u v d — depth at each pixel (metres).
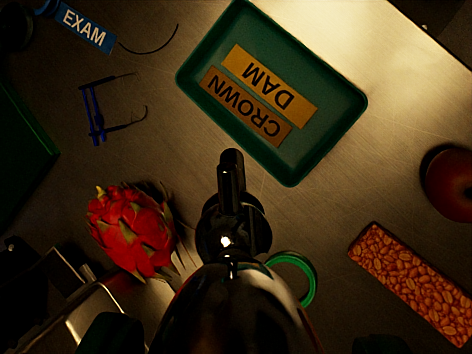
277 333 0.069
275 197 0.390
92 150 0.483
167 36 0.463
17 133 0.515
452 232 0.320
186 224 0.422
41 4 0.549
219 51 0.433
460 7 1.075
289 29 0.410
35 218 0.507
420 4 1.122
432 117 0.344
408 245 0.333
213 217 0.124
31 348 0.412
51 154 0.488
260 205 0.140
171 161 0.440
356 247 0.339
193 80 0.438
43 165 0.490
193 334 0.070
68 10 0.524
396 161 0.350
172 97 0.450
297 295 0.364
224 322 0.071
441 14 1.094
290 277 0.370
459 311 0.298
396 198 0.345
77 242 0.475
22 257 0.479
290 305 0.080
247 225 0.129
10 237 0.505
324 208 0.369
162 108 0.453
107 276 0.374
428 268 0.312
